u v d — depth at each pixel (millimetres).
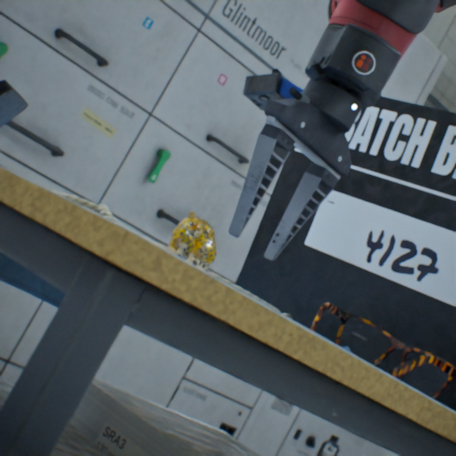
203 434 1388
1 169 719
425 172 1250
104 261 616
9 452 591
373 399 769
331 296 1293
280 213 1405
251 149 3387
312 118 1013
